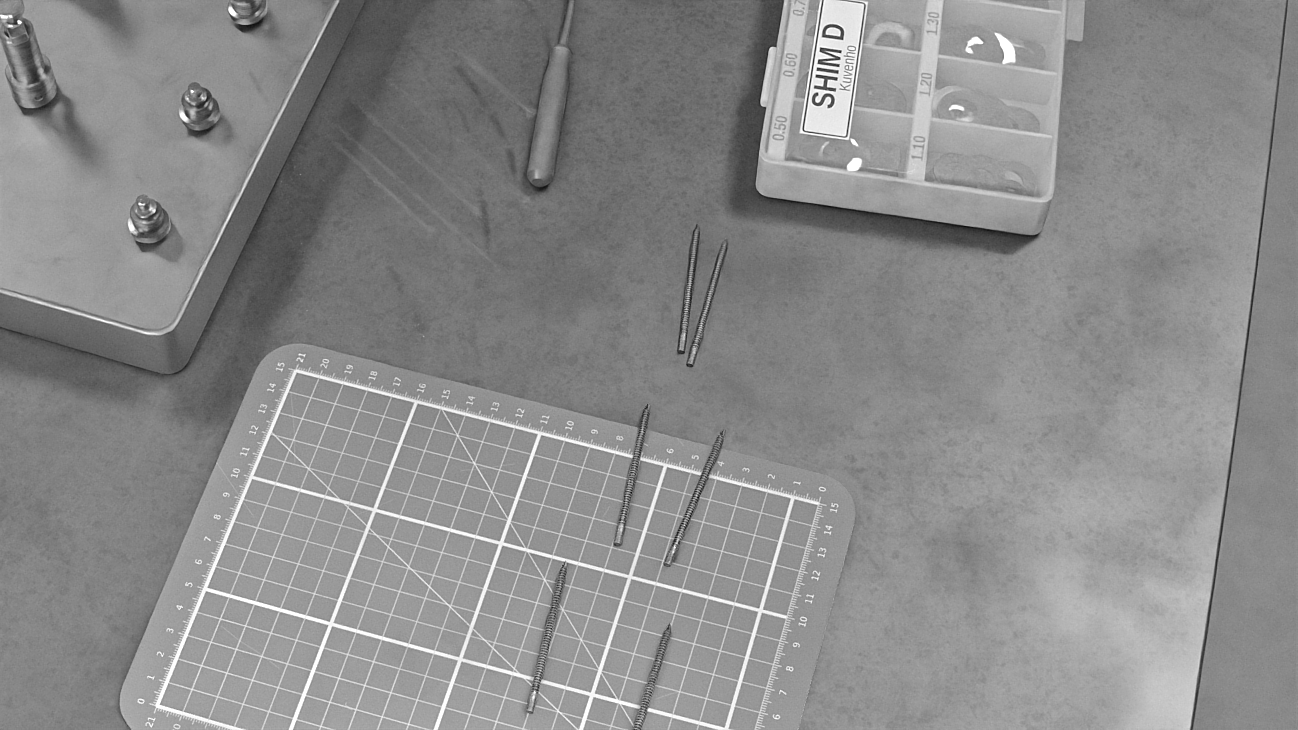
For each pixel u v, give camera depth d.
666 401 0.897
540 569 0.854
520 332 0.912
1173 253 0.940
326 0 0.998
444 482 0.872
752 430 0.892
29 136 0.956
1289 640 1.746
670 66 0.984
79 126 0.959
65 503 0.867
